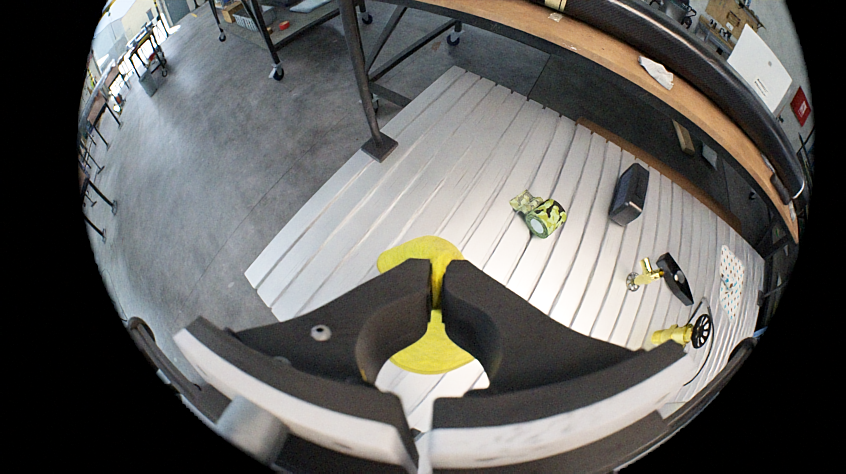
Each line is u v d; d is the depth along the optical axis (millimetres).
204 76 2004
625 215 388
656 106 541
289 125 1547
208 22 3414
